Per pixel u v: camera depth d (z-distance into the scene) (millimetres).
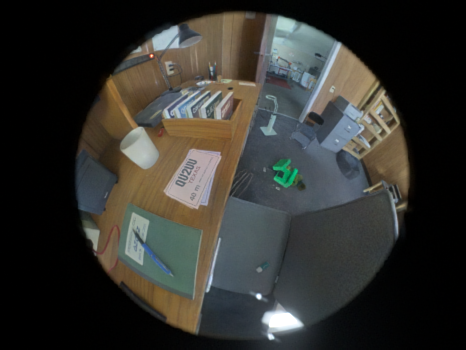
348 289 66
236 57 953
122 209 159
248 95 481
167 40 210
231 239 409
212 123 234
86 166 74
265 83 3140
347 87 784
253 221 452
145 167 212
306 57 3593
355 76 548
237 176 1061
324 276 148
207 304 446
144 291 78
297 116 1892
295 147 1372
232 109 332
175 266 125
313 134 1637
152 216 162
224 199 212
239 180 1031
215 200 209
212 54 741
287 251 364
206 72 870
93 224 91
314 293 132
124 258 97
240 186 1021
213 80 636
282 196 1010
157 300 76
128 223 140
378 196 109
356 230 135
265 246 395
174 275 115
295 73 5090
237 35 612
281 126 1583
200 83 536
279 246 398
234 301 494
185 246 149
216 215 195
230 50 847
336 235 186
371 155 1239
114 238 117
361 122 943
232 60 1005
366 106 796
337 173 1257
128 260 99
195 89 479
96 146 189
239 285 300
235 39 674
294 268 262
